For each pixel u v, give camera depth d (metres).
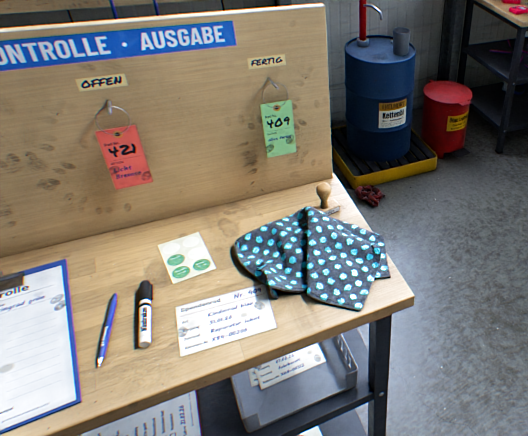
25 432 0.685
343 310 0.895
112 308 0.844
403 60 2.608
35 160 0.856
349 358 1.141
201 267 0.941
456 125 3.029
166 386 0.754
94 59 0.816
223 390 1.094
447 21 3.356
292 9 0.930
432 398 1.881
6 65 0.763
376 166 2.883
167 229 1.013
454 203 2.813
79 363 0.771
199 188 1.038
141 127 0.913
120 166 0.896
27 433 0.684
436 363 2.000
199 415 1.044
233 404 1.072
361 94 2.681
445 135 3.052
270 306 0.886
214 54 0.905
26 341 0.787
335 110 3.310
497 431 1.803
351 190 2.821
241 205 1.091
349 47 2.707
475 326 2.159
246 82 0.963
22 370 0.749
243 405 1.068
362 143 2.862
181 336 0.822
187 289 0.900
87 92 0.838
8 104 0.792
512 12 2.812
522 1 3.006
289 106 0.996
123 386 0.748
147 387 0.750
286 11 0.927
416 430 1.780
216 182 1.050
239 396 1.082
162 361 0.786
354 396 1.111
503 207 2.825
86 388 0.741
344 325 0.880
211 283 0.916
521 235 2.652
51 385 0.735
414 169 2.960
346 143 3.043
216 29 0.883
